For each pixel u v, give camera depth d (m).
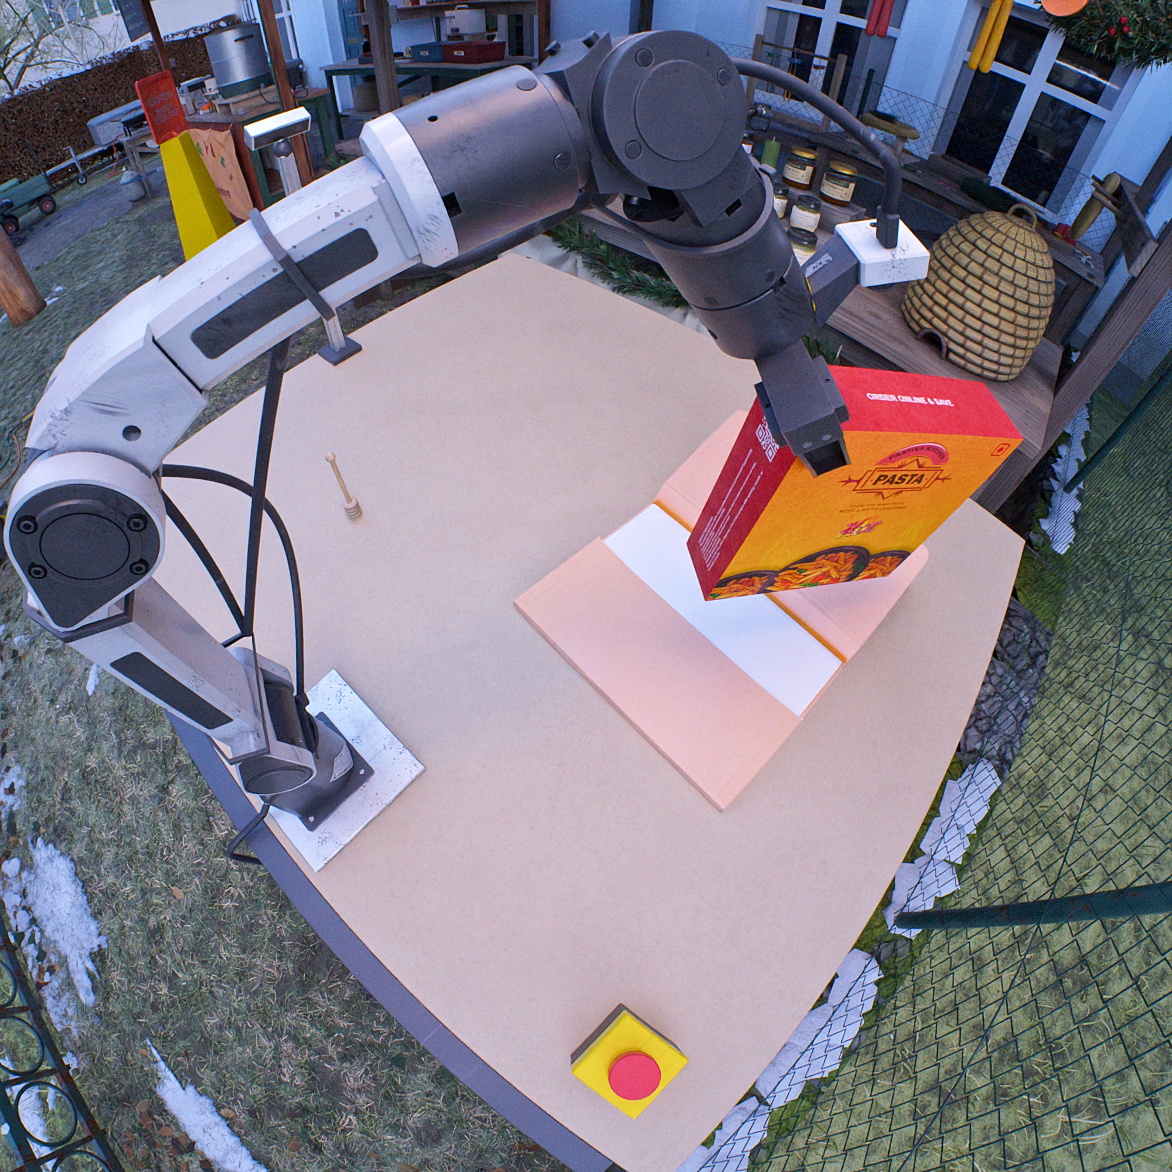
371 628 0.592
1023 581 1.363
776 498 0.345
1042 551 1.437
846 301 1.009
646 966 0.423
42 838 1.069
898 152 1.839
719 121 0.143
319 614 0.599
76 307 2.699
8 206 3.689
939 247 0.841
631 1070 0.316
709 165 0.156
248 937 1.033
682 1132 0.337
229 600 0.340
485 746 0.529
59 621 0.164
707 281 0.206
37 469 0.127
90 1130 0.660
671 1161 0.322
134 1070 0.803
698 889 0.459
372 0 1.311
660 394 0.804
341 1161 0.769
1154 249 0.568
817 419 0.217
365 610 0.604
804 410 0.222
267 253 0.133
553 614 0.592
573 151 0.142
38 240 3.901
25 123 4.405
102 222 3.787
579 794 0.506
